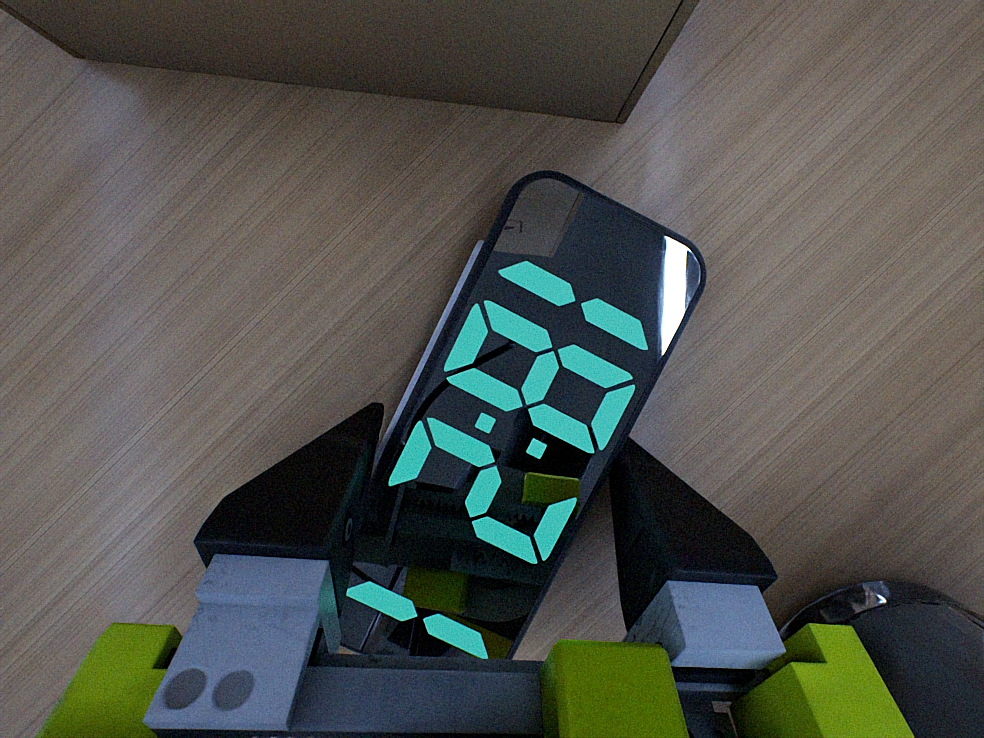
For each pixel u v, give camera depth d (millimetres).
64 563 161
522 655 171
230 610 90
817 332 164
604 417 136
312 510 102
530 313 133
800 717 92
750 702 107
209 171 151
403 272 156
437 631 141
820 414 167
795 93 155
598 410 136
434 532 138
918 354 166
